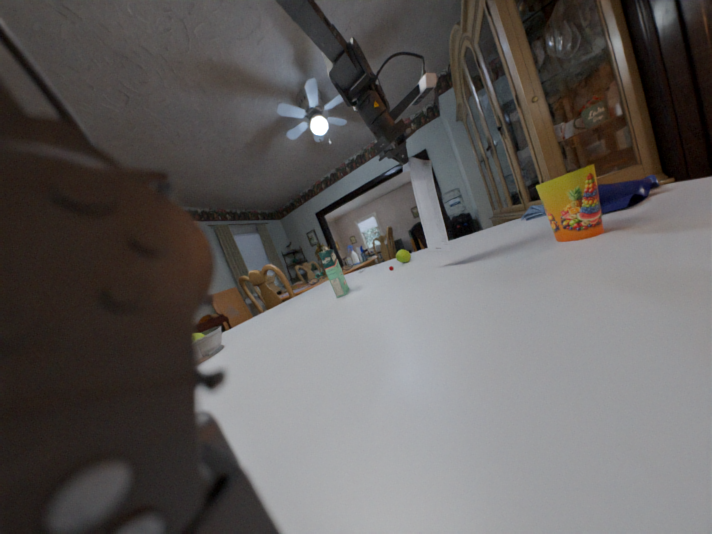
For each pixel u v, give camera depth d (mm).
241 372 300
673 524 52
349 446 117
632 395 86
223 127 1865
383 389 155
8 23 841
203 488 51
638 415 79
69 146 57
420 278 479
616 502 60
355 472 100
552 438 83
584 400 93
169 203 65
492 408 107
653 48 621
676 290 135
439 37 1756
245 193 3278
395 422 122
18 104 51
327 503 91
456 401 120
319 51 1514
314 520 86
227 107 1682
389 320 294
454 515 72
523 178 1174
